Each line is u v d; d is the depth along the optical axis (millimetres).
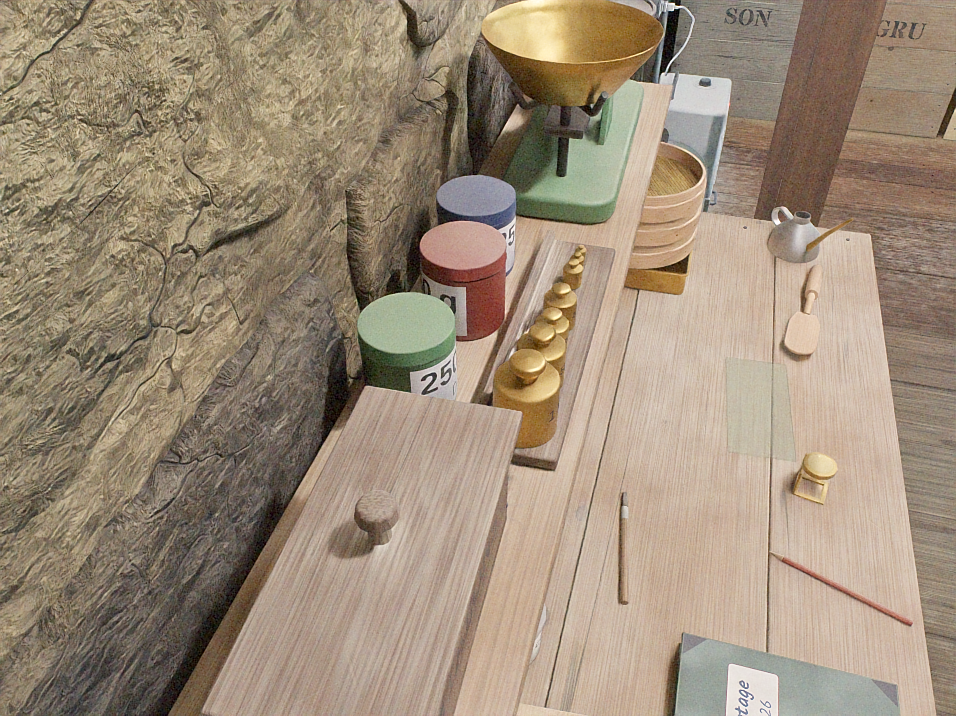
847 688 861
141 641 480
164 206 426
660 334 1335
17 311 332
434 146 834
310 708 384
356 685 392
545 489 621
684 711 844
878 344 1313
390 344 624
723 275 1456
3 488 351
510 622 538
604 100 794
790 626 943
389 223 737
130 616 461
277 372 578
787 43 3608
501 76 1083
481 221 765
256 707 385
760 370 1269
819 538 1034
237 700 387
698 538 1035
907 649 921
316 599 427
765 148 3641
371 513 435
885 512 1063
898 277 2908
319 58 568
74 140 349
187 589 519
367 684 393
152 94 395
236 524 562
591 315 759
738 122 3834
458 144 945
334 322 658
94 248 374
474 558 446
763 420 1188
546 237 840
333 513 469
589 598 971
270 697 388
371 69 677
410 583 434
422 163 801
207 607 543
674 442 1157
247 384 543
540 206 895
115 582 442
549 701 878
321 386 651
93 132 358
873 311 1376
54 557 403
